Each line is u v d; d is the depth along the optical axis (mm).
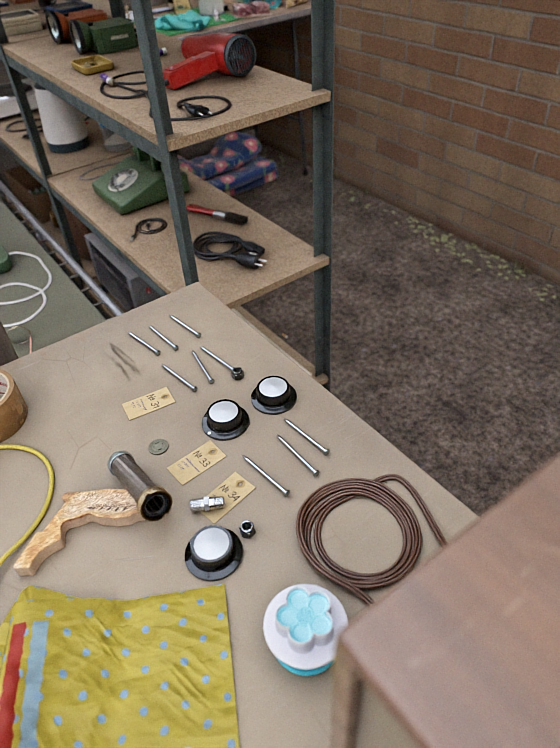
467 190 2291
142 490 557
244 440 670
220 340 809
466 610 220
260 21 2282
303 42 2681
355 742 294
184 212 1061
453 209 2391
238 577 545
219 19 2292
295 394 716
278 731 449
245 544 571
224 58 1123
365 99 2522
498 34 1911
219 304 872
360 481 610
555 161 1943
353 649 212
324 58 1062
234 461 648
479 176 2216
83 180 1719
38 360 798
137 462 655
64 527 587
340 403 706
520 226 2165
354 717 262
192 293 898
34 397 744
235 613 520
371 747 275
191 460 652
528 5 1793
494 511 251
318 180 1215
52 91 1315
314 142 1155
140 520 596
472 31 1981
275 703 464
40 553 562
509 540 240
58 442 684
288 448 654
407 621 218
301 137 2822
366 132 2605
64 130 1839
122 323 851
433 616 219
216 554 541
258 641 501
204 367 761
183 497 616
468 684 201
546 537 240
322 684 472
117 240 1441
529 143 1991
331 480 622
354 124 2645
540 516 248
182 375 759
